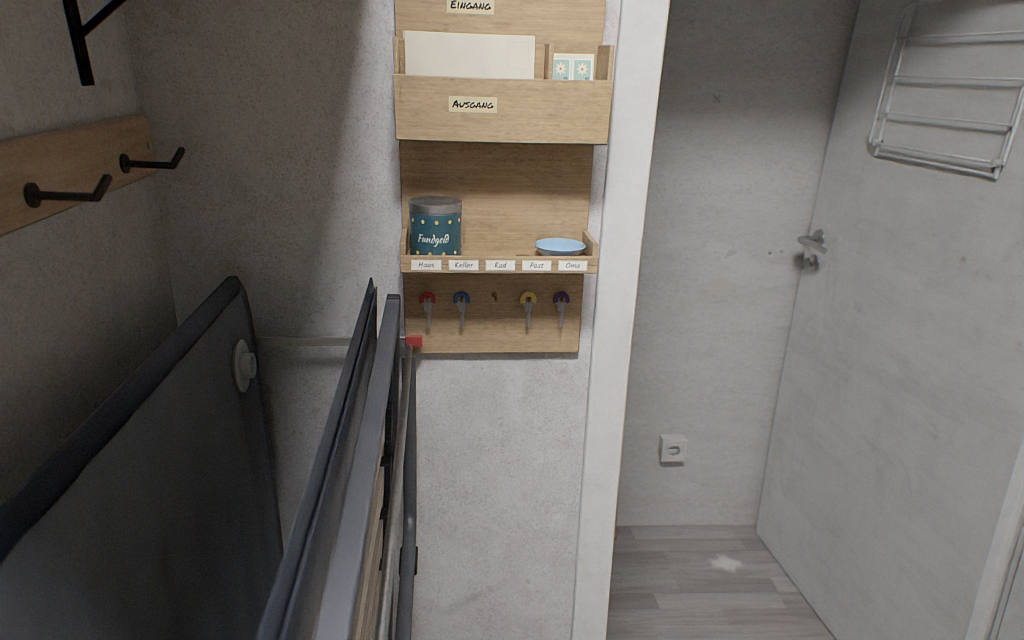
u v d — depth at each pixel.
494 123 0.923
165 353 0.712
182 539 0.728
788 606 2.233
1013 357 1.494
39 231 0.724
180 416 0.735
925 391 1.724
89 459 0.563
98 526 0.572
